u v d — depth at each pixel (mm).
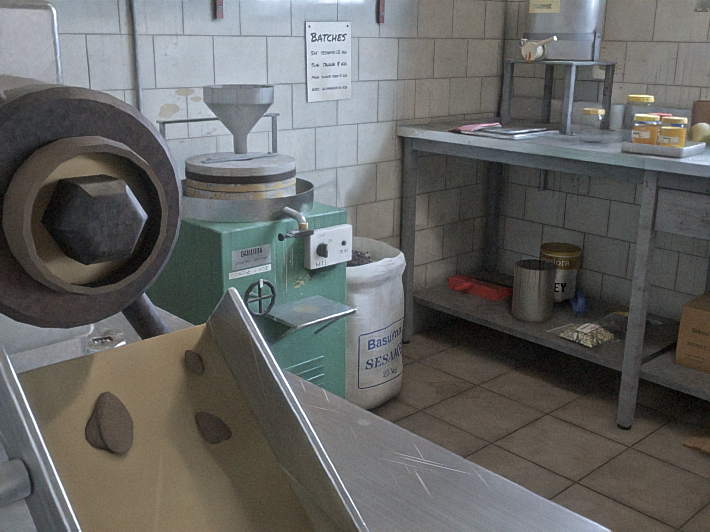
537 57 2796
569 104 2765
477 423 2582
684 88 2821
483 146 2718
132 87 2249
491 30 3264
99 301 242
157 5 2247
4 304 223
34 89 223
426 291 3263
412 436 673
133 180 238
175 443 228
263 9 2491
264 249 2047
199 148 2441
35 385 218
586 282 3262
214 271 1998
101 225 214
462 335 3342
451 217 3348
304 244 2132
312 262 2131
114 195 216
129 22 2201
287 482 238
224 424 237
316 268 2187
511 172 3437
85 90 227
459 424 2574
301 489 234
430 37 3029
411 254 3141
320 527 230
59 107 221
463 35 3154
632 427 2570
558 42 2768
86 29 2124
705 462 2363
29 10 487
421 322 3362
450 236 3371
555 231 3328
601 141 2634
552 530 547
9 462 194
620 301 3164
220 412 241
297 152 2707
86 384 225
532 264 3014
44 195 220
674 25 2806
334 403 732
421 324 3365
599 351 2662
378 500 580
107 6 2150
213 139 2468
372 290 2516
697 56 2767
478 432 2524
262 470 236
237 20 2435
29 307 228
